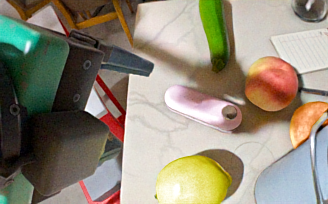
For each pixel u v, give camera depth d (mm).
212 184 232
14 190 71
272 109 293
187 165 246
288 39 377
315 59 349
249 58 378
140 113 359
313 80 339
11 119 55
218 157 308
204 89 362
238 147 310
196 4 463
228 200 279
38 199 88
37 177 64
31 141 65
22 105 62
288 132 308
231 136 319
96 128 78
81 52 76
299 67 347
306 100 325
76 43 77
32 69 60
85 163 79
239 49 390
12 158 57
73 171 73
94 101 384
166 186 239
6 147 54
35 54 59
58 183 68
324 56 349
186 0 475
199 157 259
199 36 418
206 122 321
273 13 422
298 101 327
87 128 74
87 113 86
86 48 78
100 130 80
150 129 344
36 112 68
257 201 252
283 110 325
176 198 230
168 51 411
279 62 284
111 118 407
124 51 112
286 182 161
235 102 343
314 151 116
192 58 395
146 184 306
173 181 237
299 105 324
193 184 230
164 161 317
